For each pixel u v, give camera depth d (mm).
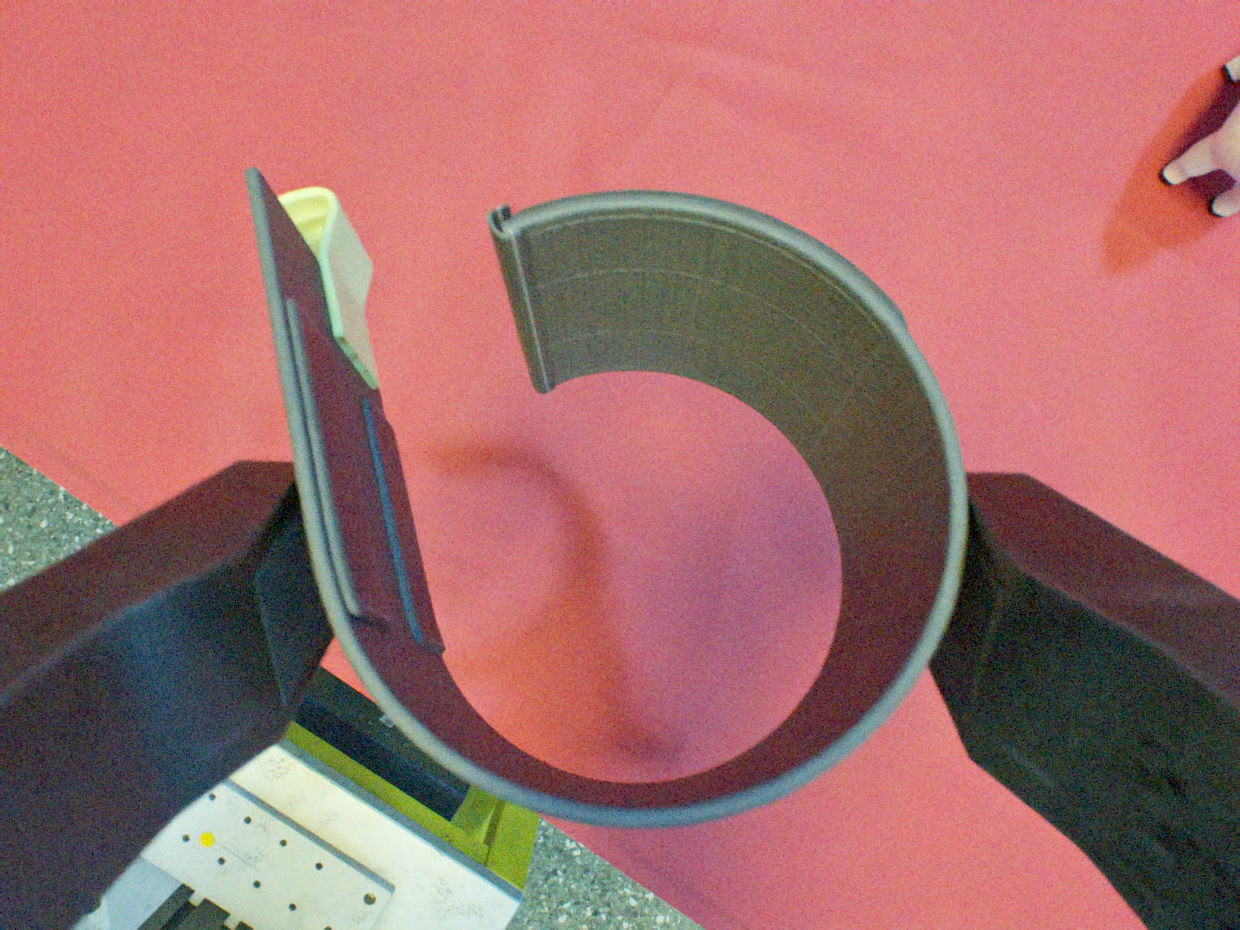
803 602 299
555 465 300
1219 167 267
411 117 299
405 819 613
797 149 297
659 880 301
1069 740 80
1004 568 84
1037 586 80
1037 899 299
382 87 299
